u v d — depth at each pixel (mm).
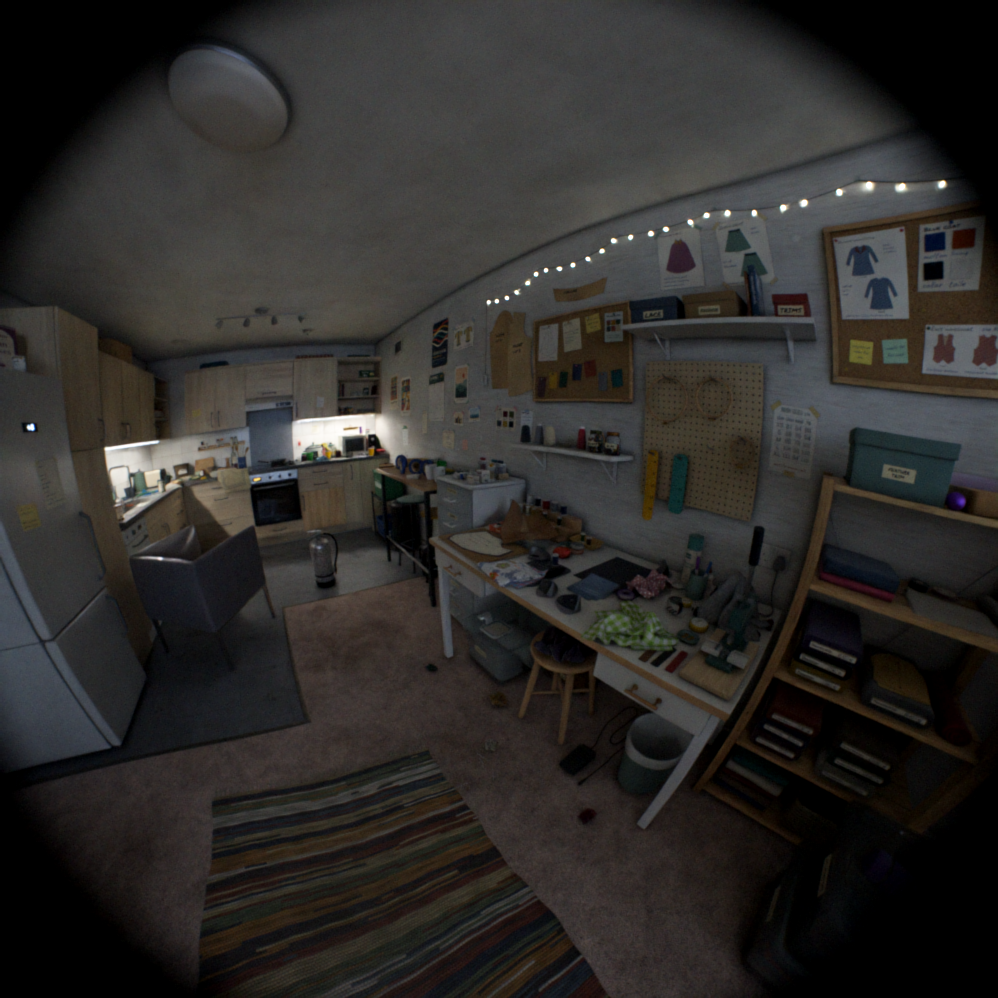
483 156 800
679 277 1051
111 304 1067
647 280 1176
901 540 565
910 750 450
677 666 761
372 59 361
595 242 1318
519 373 1971
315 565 2571
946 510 329
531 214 1238
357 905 528
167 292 1234
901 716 391
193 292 1373
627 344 1341
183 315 1641
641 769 920
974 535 383
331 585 2659
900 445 411
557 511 1834
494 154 789
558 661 1223
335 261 1584
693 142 574
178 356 2561
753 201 680
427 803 967
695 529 1254
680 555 1327
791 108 347
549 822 893
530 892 619
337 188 883
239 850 583
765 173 593
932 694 391
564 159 796
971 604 366
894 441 421
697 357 1104
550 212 1206
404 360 3375
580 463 1722
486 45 353
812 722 604
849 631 599
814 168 475
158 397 2548
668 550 1374
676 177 772
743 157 564
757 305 743
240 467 3307
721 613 906
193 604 1325
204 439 3080
